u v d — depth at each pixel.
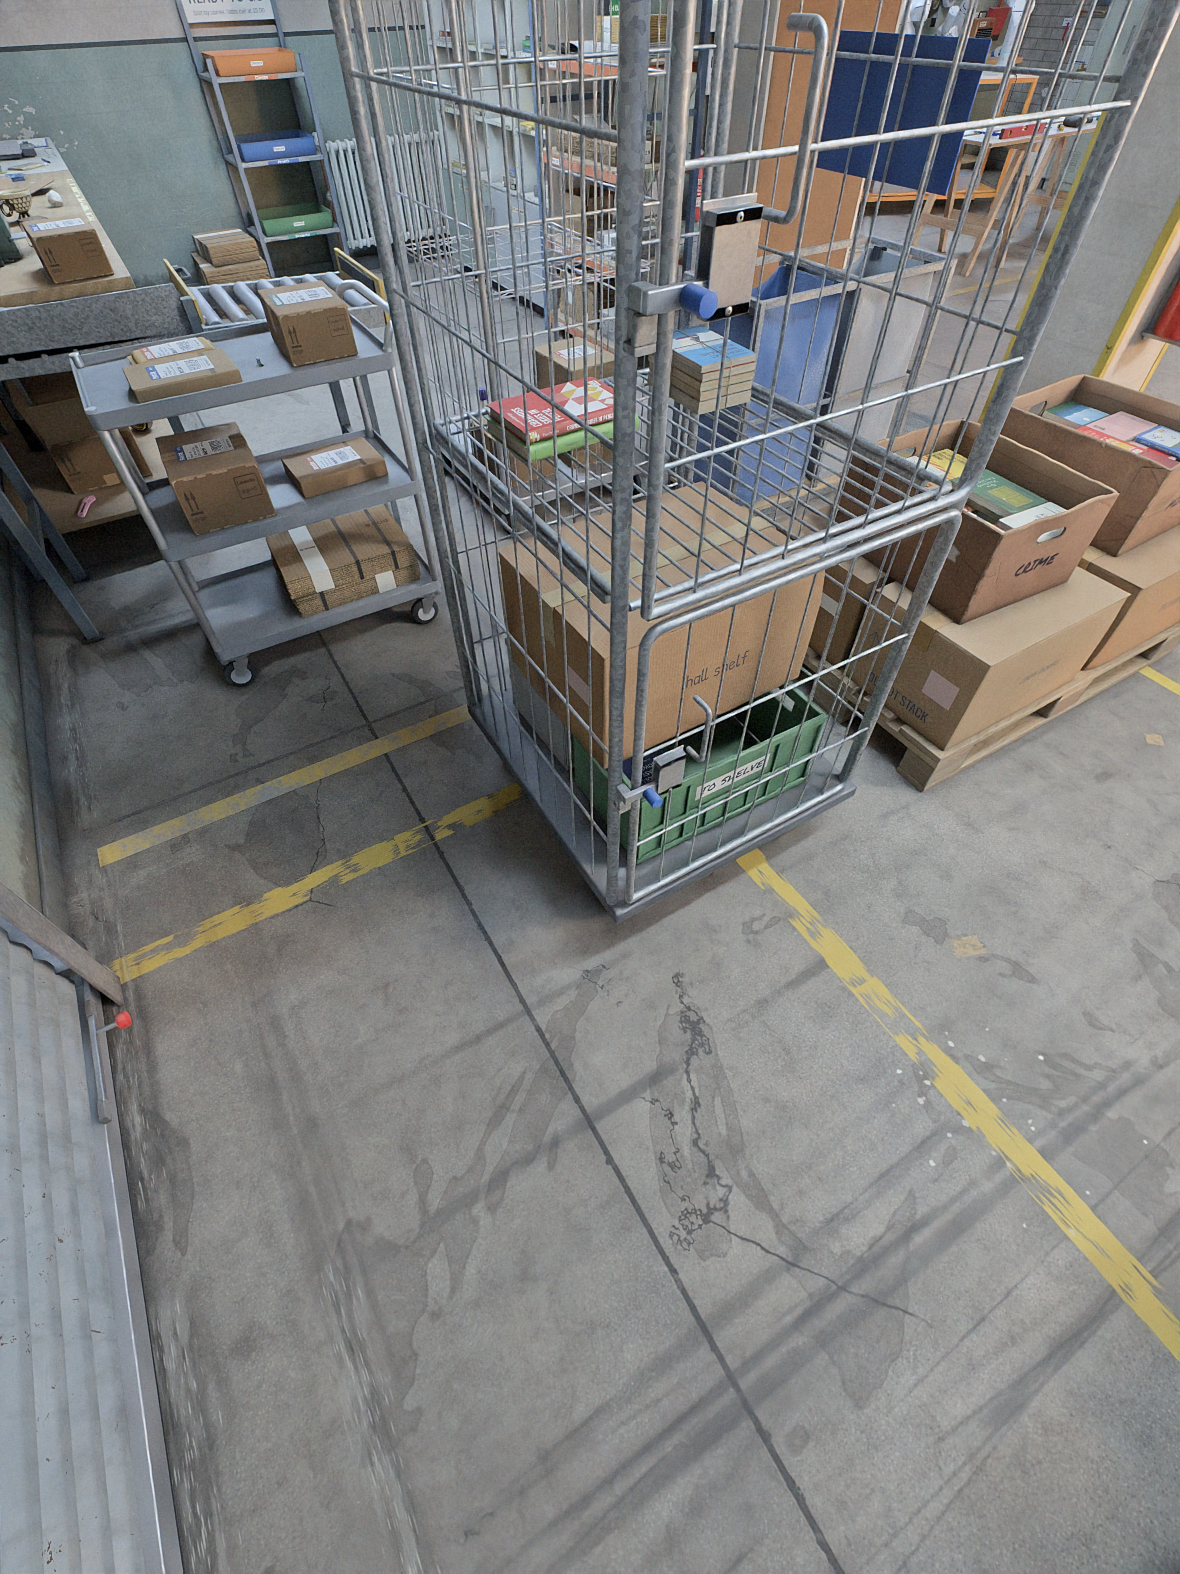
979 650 1.689
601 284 1.379
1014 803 1.946
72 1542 0.872
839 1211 1.320
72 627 2.533
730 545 1.472
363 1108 1.452
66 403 2.590
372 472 2.158
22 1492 0.837
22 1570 0.794
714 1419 1.135
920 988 1.602
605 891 1.555
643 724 1.095
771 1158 1.380
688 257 3.736
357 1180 1.366
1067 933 1.686
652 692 1.375
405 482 2.160
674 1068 1.495
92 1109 1.382
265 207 4.913
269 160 4.461
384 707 2.236
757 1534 1.052
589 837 1.652
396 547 2.309
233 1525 1.066
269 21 4.352
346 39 0.972
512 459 2.737
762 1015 1.567
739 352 1.332
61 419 2.619
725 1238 1.295
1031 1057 1.499
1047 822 1.902
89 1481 0.947
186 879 1.824
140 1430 1.077
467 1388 1.164
